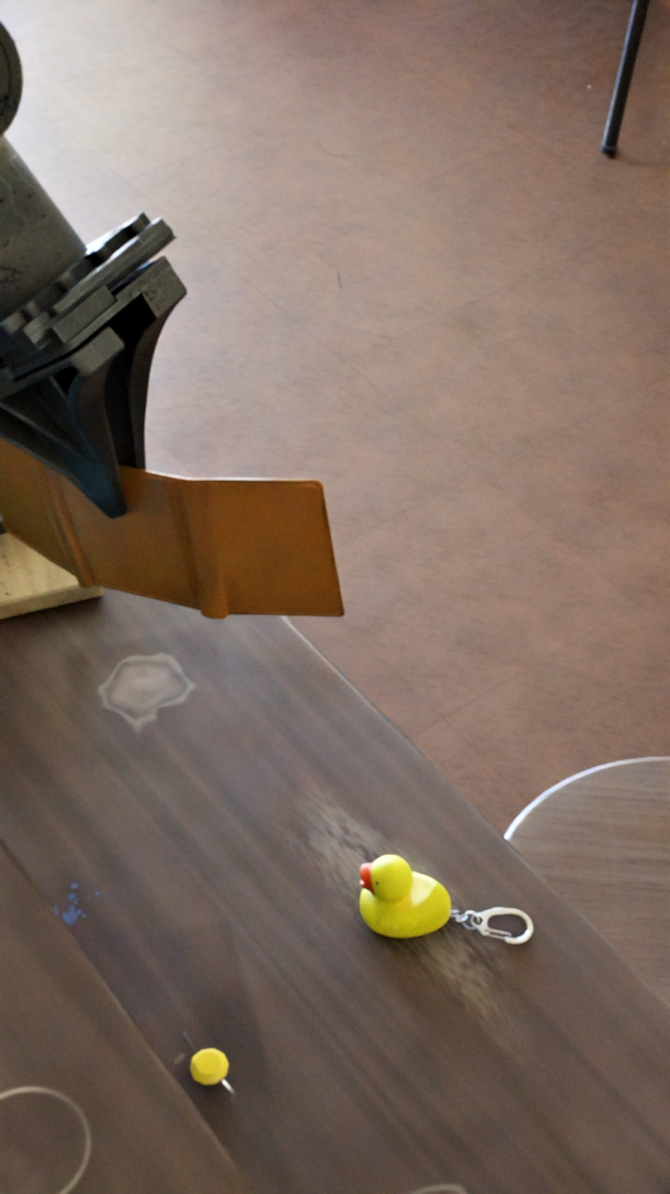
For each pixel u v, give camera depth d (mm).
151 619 990
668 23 3089
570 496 2184
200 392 2353
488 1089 773
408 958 823
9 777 908
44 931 615
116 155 2804
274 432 2288
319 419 2306
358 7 3160
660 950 1185
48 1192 545
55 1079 573
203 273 2557
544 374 2365
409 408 2318
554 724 1913
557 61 2998
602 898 1216
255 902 848
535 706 1932
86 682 956
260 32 3098
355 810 887
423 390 2346
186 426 2301
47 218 643
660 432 2271
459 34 3076
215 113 2895
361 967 820
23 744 924
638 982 811
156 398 2346
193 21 3134
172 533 731
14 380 659
